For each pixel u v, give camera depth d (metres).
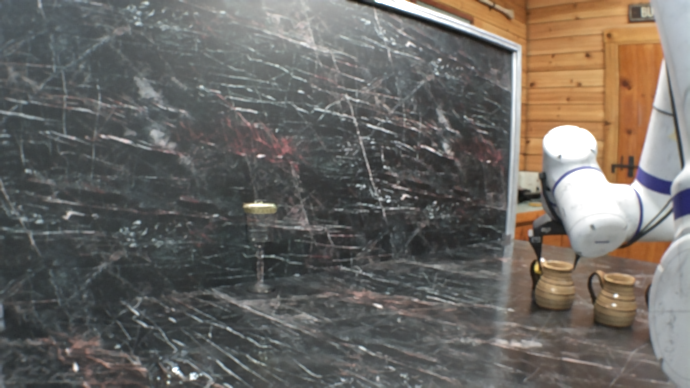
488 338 0.873
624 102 2.922
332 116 1.329
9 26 0.760
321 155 1.319
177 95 1.033
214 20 1.066
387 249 1.525
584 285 1.241
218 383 0.659
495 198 1.904
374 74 1.414
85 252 0.929
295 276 1.298
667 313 0.404
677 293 0.391
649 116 2.795
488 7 3.083
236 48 1.115
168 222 1.053
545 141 0.807
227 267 1.165
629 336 0.847
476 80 1.748
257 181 1.197
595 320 0.953
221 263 1.153
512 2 3.298
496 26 3.173
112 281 0.974
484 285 1.251
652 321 0.428
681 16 0.407
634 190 0.719
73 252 0.911
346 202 1.395
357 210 1.425
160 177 1.030
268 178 1.217
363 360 0.772
